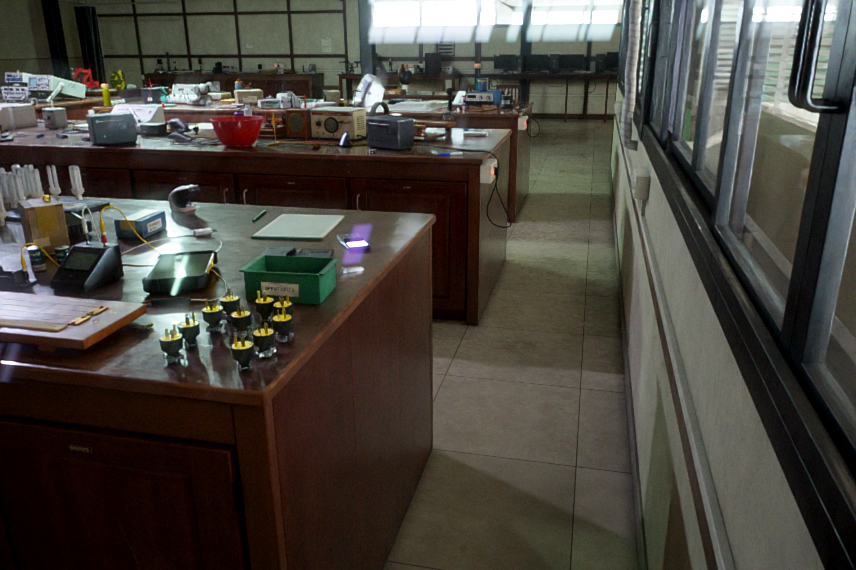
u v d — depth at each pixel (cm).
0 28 1302.6
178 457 120.2
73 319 133.1
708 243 124.5
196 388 114.0
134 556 130.5
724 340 107.2
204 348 127.7
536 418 275.6
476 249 352.5
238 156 364.7
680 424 137.2
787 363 78.0
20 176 243.5
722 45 354.7
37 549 136.1
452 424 271.7
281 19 1425.5
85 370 119.4
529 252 494.1
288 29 1428.9
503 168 428.7
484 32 1343.5
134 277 167.0
